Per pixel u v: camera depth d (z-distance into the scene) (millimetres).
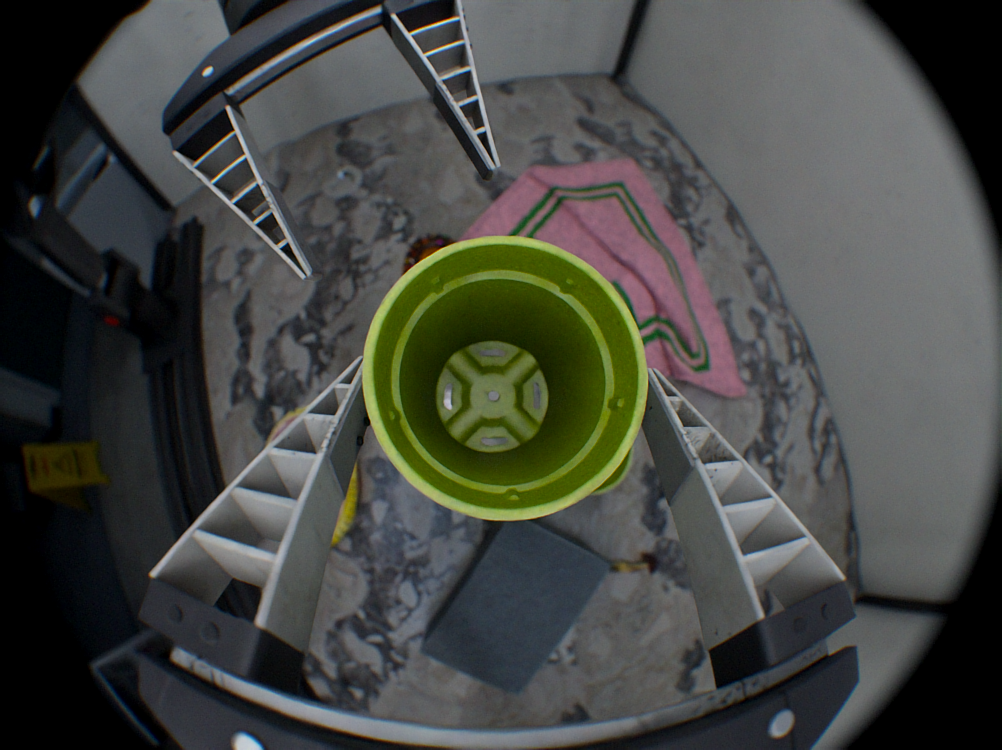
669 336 501
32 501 828
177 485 391
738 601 59
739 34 352
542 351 192
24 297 873
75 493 1009
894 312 323
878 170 260
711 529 77
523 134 621
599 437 135
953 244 170
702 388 507
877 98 189
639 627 412
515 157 602
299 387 480
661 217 579
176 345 438
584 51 631
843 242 385
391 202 565
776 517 76
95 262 252
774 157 454
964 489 176
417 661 389
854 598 402
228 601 381
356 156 593
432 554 434
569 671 392
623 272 544
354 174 571
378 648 391
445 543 439
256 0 78
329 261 532
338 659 380
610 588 429
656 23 498
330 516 89
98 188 687
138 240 1046
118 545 1079
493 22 508
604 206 577
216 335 493
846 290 413
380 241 544
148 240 1100
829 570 56
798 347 537
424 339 156
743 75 407
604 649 403
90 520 1077
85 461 1058
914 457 306
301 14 95
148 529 1143
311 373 486
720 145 558
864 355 406
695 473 90
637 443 482
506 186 582
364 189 571
